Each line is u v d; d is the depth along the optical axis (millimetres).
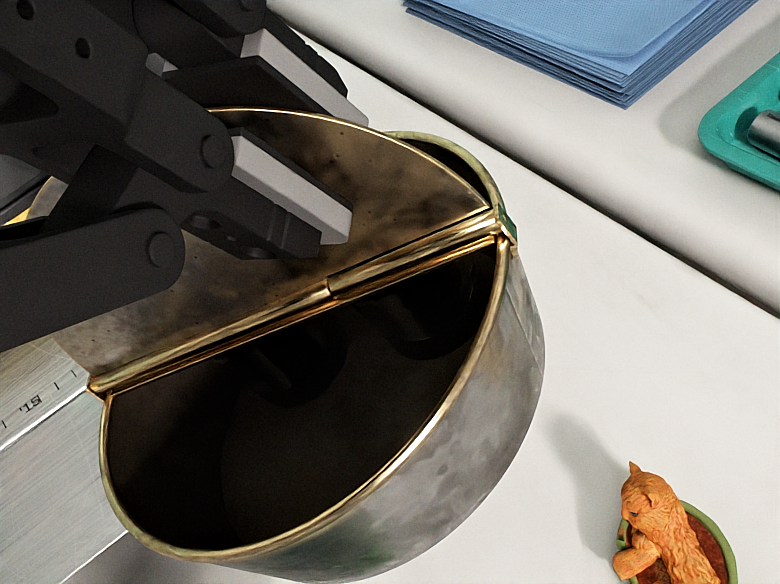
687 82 540
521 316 191
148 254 133
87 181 145
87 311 126
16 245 116
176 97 139
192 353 220
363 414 230
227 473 247
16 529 412
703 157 500
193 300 210
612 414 418
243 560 181
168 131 138
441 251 189
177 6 152
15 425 453
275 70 160
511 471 415
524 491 407
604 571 375
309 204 169
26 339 118
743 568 360
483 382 177
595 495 397
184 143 141
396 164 177
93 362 231
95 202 139
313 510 221
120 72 124
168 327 218
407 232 190
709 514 377
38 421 453
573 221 498
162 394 248
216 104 174
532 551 389
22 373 475
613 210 521
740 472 385
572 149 535
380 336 243
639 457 402
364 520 176
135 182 139
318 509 220
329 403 239
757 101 494
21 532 411
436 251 189
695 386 415
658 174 501
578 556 382
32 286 118
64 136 132
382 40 657
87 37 119
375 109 608
